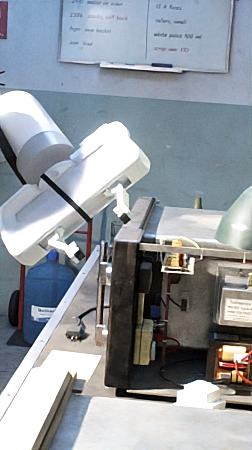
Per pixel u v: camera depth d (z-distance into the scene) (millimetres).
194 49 4330
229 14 4279
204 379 1477
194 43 4324
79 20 4362
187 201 4494
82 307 1938
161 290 1524
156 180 4490
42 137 1021
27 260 986
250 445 629
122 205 955
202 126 4412
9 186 4579
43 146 1010
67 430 633
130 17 4333
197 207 2329
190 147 4439
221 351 1441
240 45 4315
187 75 4370
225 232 1209
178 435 638
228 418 675
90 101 4447
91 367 1563
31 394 667
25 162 1017
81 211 973
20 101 1070
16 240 982
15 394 1415
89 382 1491
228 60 4320
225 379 1426
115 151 985
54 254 4196
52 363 1569
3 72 4359
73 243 959
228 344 1454
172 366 1554
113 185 972
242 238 1183
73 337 1706
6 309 4714
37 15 4391
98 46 4377
